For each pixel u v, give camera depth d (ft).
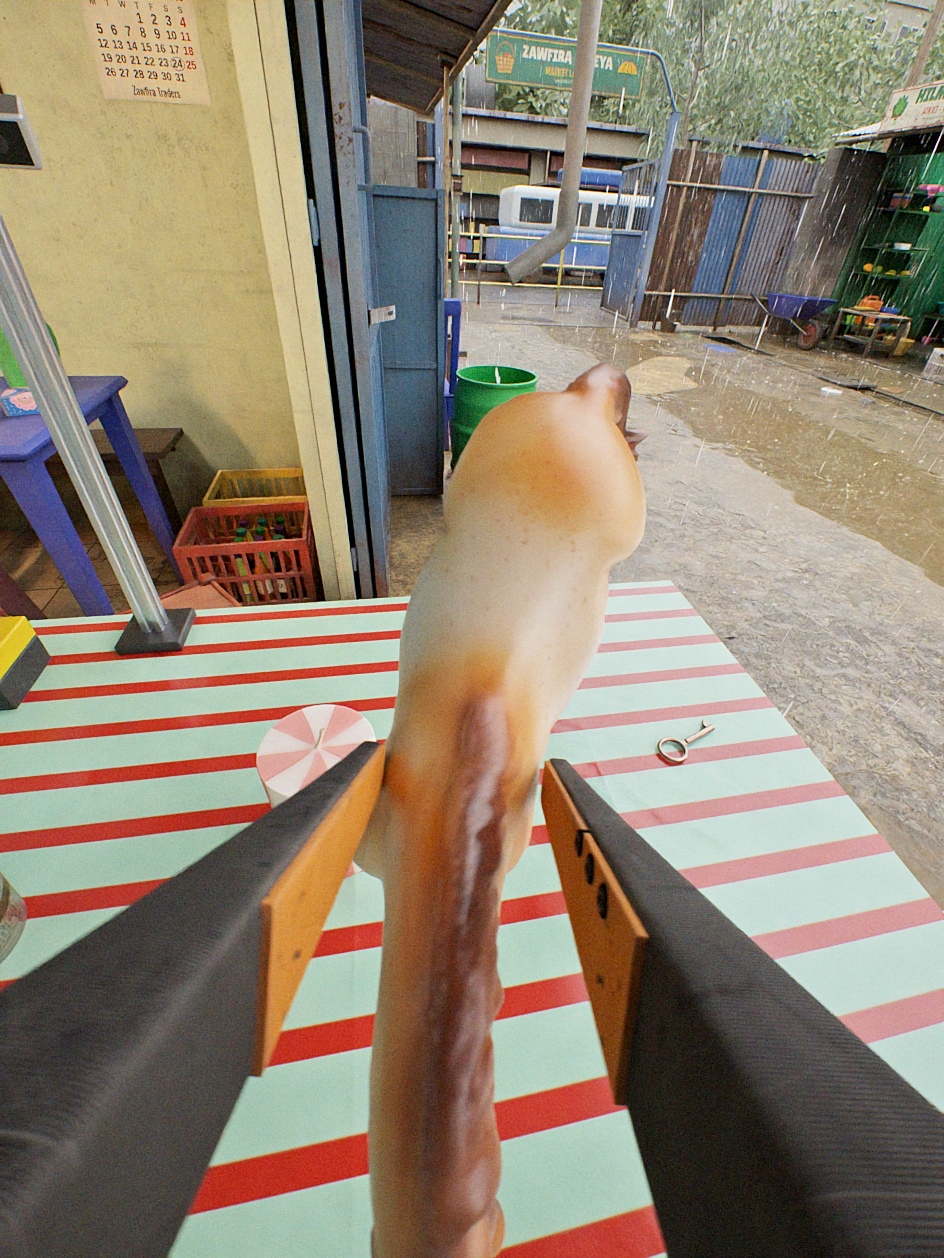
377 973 0.982
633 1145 0.809
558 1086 0.863
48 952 0.975
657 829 1.254
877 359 22.457
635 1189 0.770
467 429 7.185
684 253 24.389
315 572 6.273
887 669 5.781
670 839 1.235
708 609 6.502
